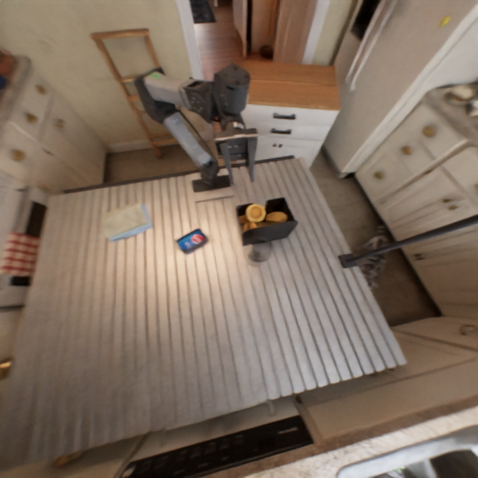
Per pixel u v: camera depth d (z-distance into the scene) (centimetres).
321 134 139.8
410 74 102.8
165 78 45.9
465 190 101.9
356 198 183.2
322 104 121.3
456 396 54.7
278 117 127.4
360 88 136.0
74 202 80.9
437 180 113.9
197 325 60.7
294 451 46.8
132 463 54.4
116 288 65.5
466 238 106.2
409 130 124.7
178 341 58.8
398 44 105.3
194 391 53.6
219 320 61.3
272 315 62.3
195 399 52.8
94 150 173.9
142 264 69.1
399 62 106.9
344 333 59.8
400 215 143.4
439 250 123.2
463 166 100.4
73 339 59.0
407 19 98.5
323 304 64.5
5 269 78.9
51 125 131.2
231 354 57.4
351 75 141.2
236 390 53.7
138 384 54.2
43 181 116.0
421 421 47.6
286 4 168.0
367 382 70.4
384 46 113.0
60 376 55.8
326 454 44.6
